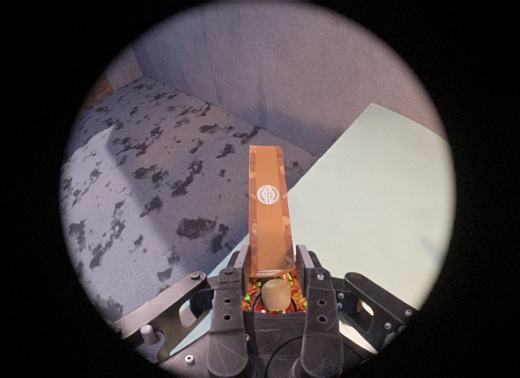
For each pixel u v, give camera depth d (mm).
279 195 165
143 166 1792
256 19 1132
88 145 2172
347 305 85
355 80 1005
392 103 937
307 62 1138
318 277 89
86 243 1318
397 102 912
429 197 448
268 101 1652
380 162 533
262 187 169
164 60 2462
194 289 86
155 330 64
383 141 588
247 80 1647
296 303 286
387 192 469
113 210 1497
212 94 2223
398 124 642
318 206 461
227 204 1452
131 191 1609
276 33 1126
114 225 1406
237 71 1650
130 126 2295
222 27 1375
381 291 74
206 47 1689
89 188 1685
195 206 1463
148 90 2975
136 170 1768
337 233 416
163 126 2194
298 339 56
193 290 85
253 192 166
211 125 2107
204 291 91
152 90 2948
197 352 51
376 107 716
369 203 454
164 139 2028
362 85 996
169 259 1221
